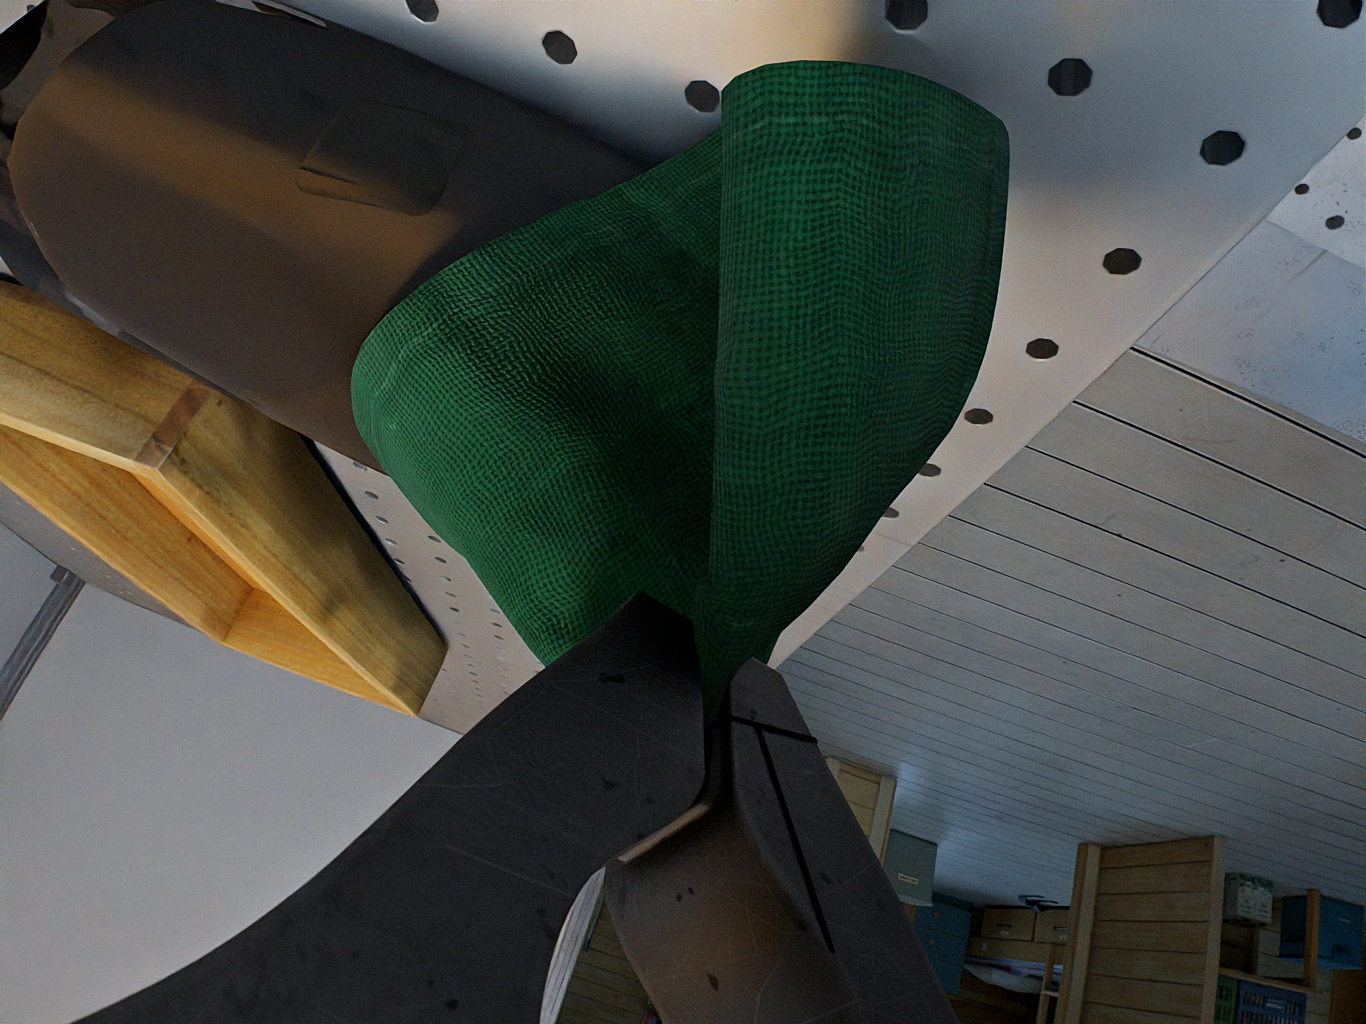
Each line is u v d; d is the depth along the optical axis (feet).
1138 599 5.124
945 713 8.118
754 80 0.226
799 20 0.363
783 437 0.238
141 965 2.327
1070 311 0.462
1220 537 4.301
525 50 0.420
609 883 0.254
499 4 0.400
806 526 0.245
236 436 0.820
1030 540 4.927
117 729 2.634
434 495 0.347
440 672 1.991
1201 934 8.696
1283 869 9.692
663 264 0.363
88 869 2.417
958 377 0.295
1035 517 4.702
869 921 0.221
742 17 0.370
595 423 0.333
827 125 0.226
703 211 0.377
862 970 0.204
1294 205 1.109
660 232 0.370
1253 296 1.306
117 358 0.778
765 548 0.242
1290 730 6.097
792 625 1.013
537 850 0.167
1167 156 0.361
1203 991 8.278
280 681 2.825
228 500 0.837
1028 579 5.338
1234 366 1.449
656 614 0.262
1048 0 0.319
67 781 2.522
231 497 0.841
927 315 0.262
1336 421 1.468
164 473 0.730
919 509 0.694
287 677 2.837
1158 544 4.545
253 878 2.521
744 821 0.219
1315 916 9.940
